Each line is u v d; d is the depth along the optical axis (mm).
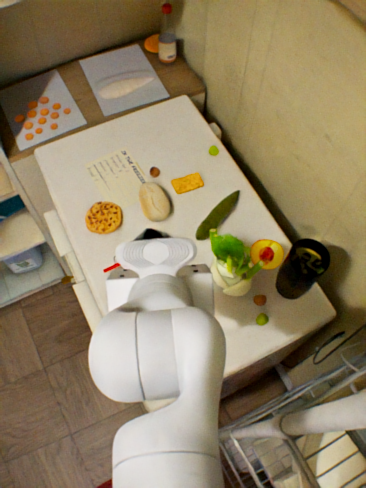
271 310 891
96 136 1089
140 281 456
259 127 1061
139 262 465
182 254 468
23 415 1632
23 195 1243
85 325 1811
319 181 916
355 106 708
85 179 1028
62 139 1084
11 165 1116
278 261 909
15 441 1583
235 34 963
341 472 631
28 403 1654
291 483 740
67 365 1731
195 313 312
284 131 961
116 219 965
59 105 1169
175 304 385
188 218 985
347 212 866
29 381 1695
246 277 881
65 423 1626
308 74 787
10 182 1224
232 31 969
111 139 1085
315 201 966
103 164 1048
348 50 659
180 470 224
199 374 272
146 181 1028
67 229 968
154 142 1083
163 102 1149
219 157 1066
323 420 315
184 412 253
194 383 267
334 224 931
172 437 239
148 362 289
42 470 1538
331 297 1080
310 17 704
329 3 645
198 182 1019
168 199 977
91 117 1158
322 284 1098
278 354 985
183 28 1207
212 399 270
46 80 1223
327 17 666
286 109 913
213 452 246
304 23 727
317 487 416
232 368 836
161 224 977
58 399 1667
